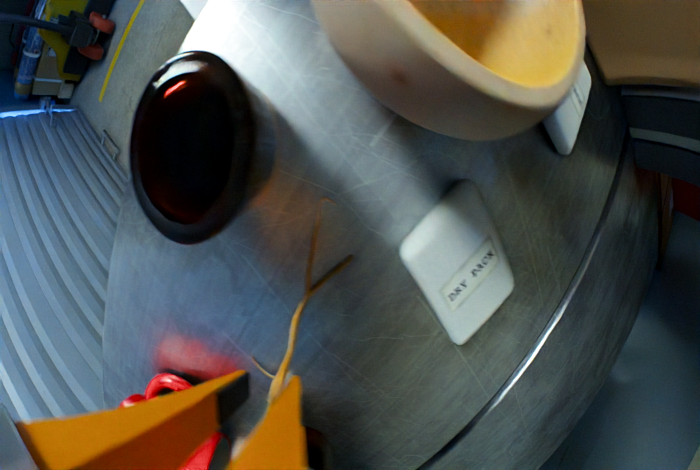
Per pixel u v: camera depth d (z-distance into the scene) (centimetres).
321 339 14.5
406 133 11.7
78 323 35.1
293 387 8.8
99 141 75.8
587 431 23.6
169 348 14.6
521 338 15.6
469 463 20.1
